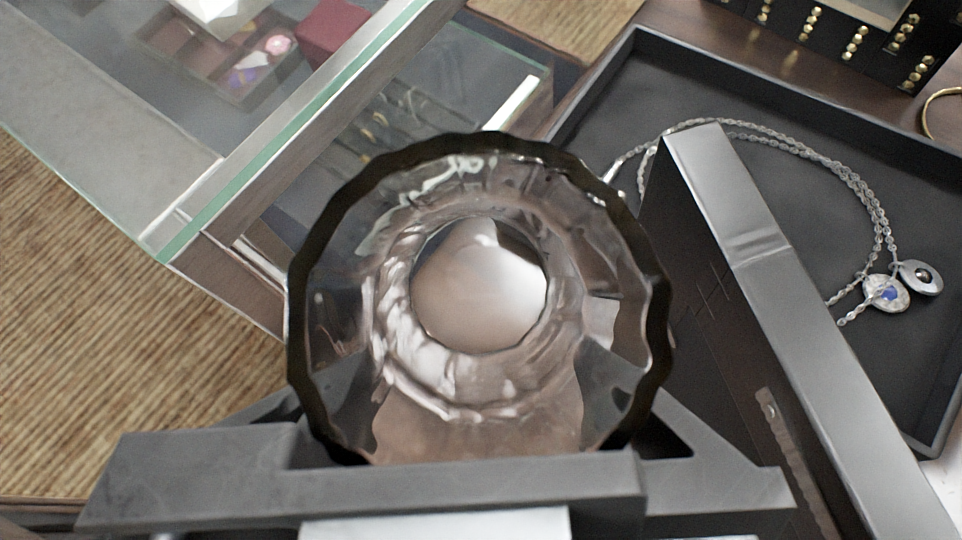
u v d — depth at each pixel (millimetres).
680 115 405
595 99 418
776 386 122
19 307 1342
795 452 121
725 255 128
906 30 365
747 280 125
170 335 1269
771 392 125
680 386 194
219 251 260
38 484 1162
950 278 337
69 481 1158
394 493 86
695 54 402
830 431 111
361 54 267
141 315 1298
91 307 1321
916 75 382
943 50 359
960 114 387
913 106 394
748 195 134
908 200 360
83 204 1449
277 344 1233
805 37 418
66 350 1282
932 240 348
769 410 126
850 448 109
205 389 1208
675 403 123
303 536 85
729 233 130
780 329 120
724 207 133
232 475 91
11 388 1258
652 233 173
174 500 88
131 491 90
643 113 409
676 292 168
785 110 395
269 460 92
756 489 107
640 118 408
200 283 261
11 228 1442
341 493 87
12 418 1228
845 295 338
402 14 275
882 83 403
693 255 146
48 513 612
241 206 256
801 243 356
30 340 1303
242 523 87
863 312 334
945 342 322
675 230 154
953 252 343
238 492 88
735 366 141
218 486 89
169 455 94
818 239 356
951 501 294
